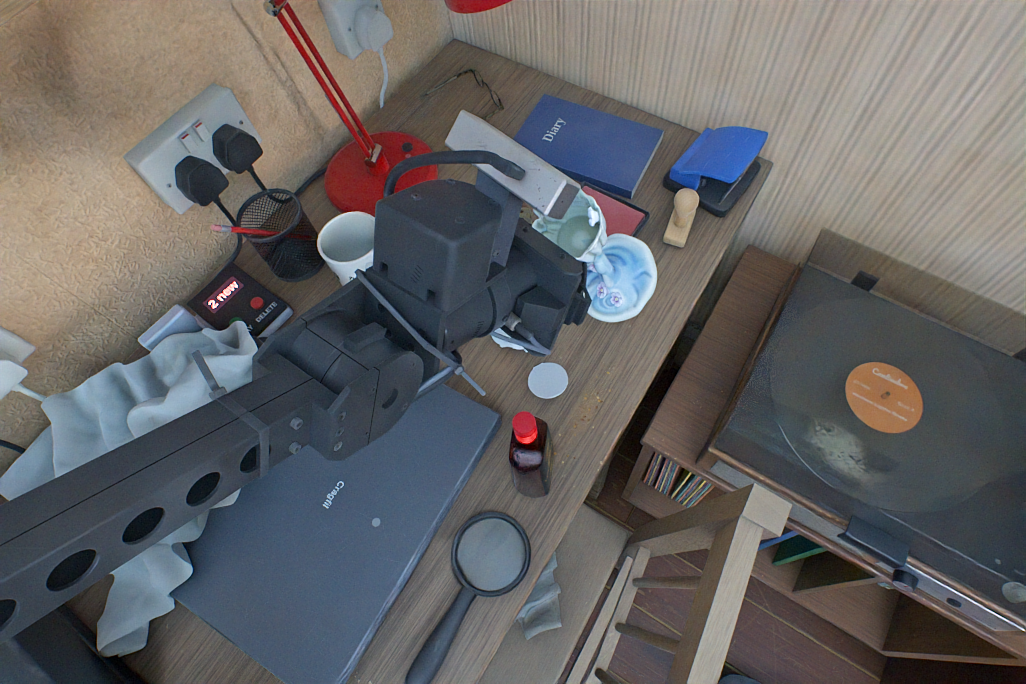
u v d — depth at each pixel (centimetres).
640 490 123.0
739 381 81.1
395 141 86.4
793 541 108.6
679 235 76.5
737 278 97.2
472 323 39.4
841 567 95.4
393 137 86.9
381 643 56.9
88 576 21.8
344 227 71.9
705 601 45.1
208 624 55.6
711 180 80.8
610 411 67.3
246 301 72.4
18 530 20.1
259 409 28.0
